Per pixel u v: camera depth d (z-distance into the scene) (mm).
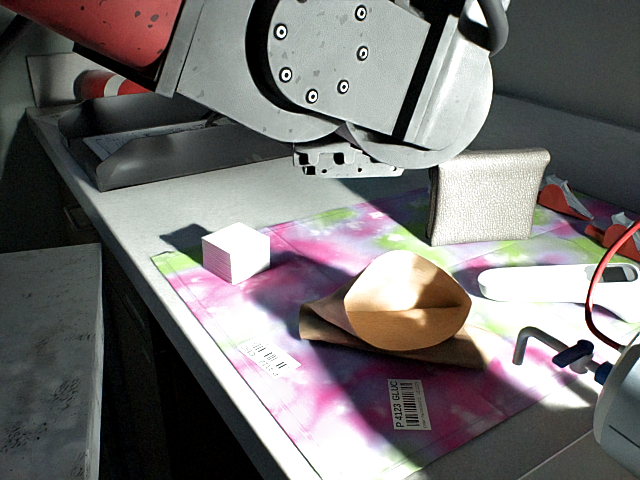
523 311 516
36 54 1103
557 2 762
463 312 473
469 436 382
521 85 843
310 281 556
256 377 431
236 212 699
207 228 659
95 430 461
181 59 134
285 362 446
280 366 442
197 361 467
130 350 910
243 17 140
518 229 632
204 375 459
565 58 772
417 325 476
